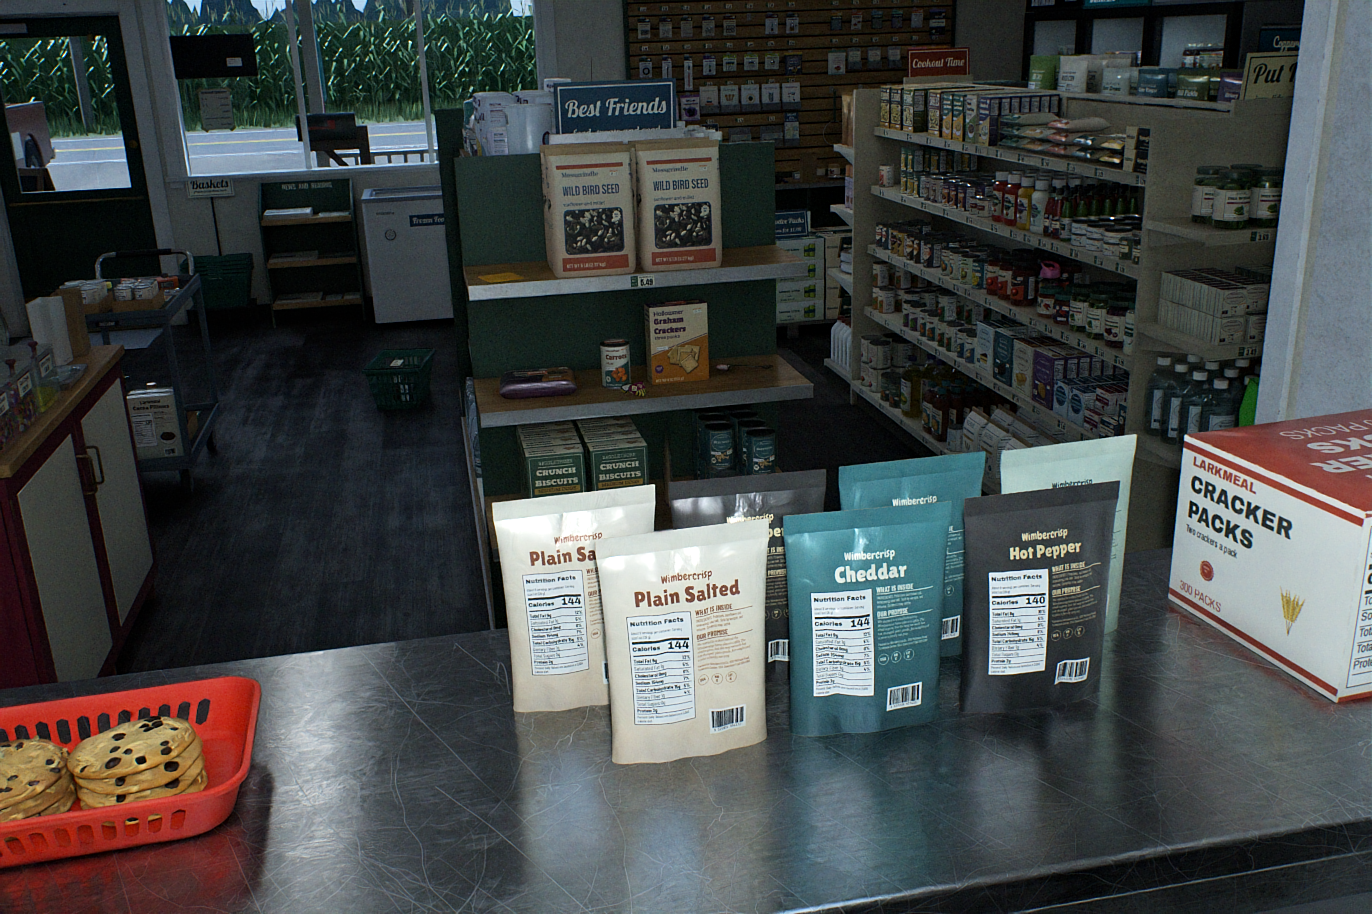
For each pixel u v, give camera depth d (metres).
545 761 0.986
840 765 0.967
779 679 1.095
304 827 0.914
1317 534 1.023
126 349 7.906
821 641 0.978
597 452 3.022
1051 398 4.327
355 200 8.601
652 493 1.034
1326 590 1.022
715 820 0.905
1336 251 1.700
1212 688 1.058
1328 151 1.697
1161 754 0.966
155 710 1.024
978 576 0.993
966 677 1.023
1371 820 0.885
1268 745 0.972
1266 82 3.465
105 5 7.915
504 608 3.491
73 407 3.428
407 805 0.936
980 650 1.009
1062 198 4.288
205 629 4.063
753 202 3.277
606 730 1.027
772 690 1.080
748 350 3.401
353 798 0.947
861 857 0.859
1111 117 4.376
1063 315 4.242
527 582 1.020
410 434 6.011
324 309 8.781
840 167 9.188
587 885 0.840
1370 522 0.978
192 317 8.310
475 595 4.240
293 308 8.726
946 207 5.099
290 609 4.185
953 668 1.106
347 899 0.835
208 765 0.994
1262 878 0.894
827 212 9.293
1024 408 4.489
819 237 7.489
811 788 0.939
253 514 5.052
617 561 0.931
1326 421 1.192
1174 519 3.853
